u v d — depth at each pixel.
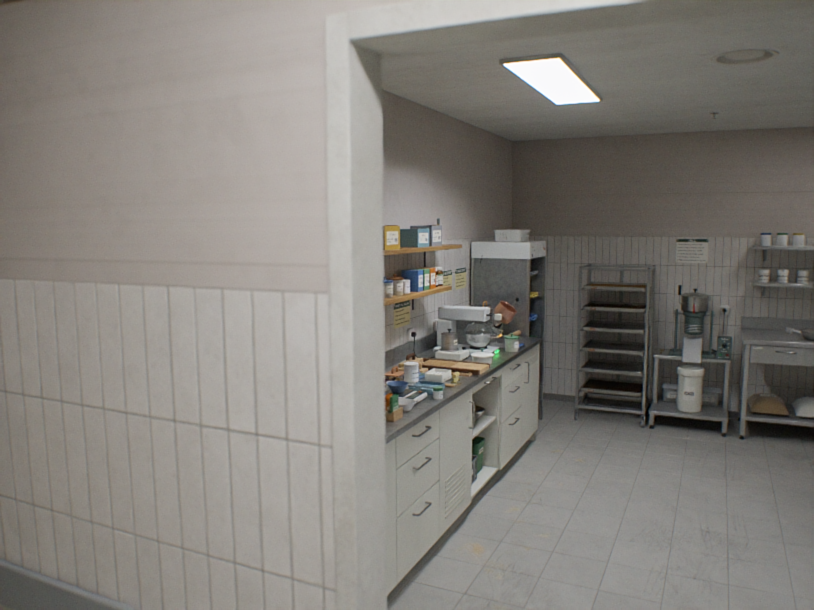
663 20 0.933
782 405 5.475
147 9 1.216
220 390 1.240
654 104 4.617
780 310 5.823
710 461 4.992
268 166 1.137
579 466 4.934
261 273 1.169
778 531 3.816
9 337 1.500
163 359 1.295
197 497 1.297
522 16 0.922
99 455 1.409
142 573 1.394
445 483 3.638
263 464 1.215
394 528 3.067
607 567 3.456
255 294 1.180
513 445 4.867
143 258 1.287
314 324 1.133
